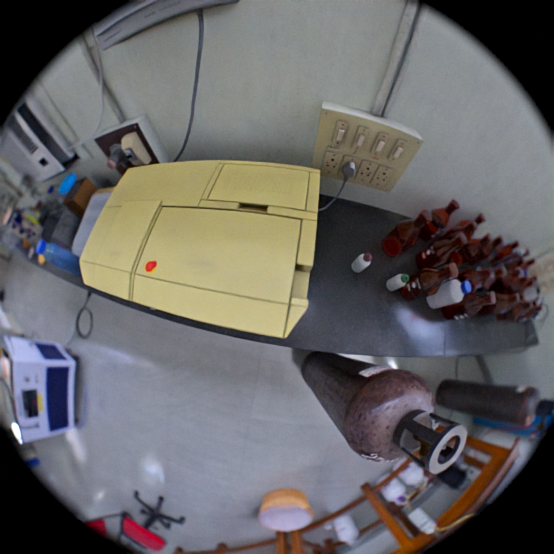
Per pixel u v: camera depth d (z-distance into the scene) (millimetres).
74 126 291
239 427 1038
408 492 710
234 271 320
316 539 570
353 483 842
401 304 521
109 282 318
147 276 319
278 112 368
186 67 233
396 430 264
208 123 410
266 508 650
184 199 371
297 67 242
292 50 202
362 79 234
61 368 811
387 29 98
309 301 527
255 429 1036
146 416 1017
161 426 1001
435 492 569
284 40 179
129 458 846
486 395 566
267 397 1112
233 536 591
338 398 461
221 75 268
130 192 389
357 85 253
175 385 1117
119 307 1280
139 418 1003
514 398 335
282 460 952
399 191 526
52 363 722
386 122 296
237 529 642
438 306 481
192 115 349
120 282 316
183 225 350
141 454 884
